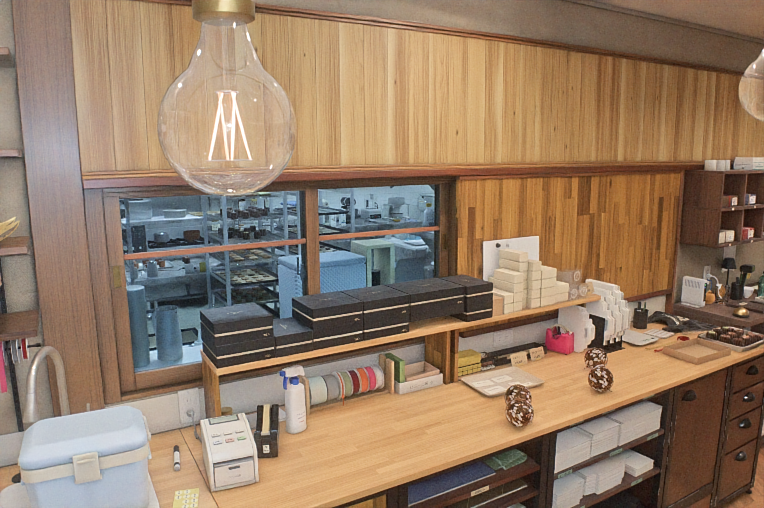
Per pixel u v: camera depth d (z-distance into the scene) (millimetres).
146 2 1710
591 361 2424
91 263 1754
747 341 2687
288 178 1992
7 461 1701
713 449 2637
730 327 2910
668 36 2996
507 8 2424
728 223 3281
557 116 2641
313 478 1657
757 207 3277
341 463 1739
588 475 2230
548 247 2701
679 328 2979
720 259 3565
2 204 1608
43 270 1663
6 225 1546
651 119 2994
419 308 2139
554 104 2621
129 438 1415
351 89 2098
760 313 3106
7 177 1605
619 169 2868
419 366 2411
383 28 2127
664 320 3171
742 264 3717
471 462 1829
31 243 1661
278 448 1803
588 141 2770
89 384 1773
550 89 2595
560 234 2730
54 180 1645
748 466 2862
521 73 2495
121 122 1726
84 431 1414
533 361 2582
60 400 1682
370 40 2108
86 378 1766
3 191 1605
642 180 2991
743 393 2706
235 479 1599
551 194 2662
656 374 2402
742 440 2779
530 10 2489
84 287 1727
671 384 2311
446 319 2294
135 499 1444
